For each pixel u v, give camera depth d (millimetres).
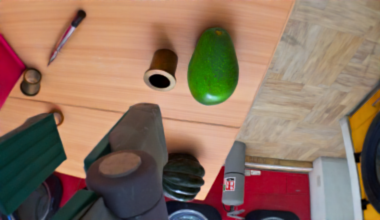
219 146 467
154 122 75
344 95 1353
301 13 930
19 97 414
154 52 261
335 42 1018
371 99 1233
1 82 266
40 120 83
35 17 226
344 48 1034
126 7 210
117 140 54
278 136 1986
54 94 380
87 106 400
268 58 243
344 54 1068
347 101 1399
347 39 980
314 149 2122
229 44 204
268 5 186
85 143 584
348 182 2069
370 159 1136
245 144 2209
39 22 233
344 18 885
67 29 230
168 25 225
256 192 2334
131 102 366
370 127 1160
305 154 2252
